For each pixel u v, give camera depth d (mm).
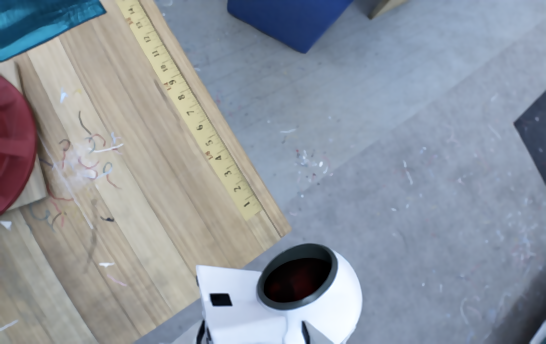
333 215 1468
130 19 453
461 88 1885
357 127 1604
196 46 1434
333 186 1498
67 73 411
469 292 1613
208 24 1473
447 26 1962
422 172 1669
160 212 414
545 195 1946
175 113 446
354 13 1749
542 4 2413
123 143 417
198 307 1217
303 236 1405
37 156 377
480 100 1917
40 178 366
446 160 1736
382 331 1424
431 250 1590
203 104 461
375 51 1738
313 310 261
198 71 1413
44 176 379
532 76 2147
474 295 1619
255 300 284
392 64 1756
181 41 1417
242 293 287
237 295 283
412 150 1678
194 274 411
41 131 387
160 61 454
